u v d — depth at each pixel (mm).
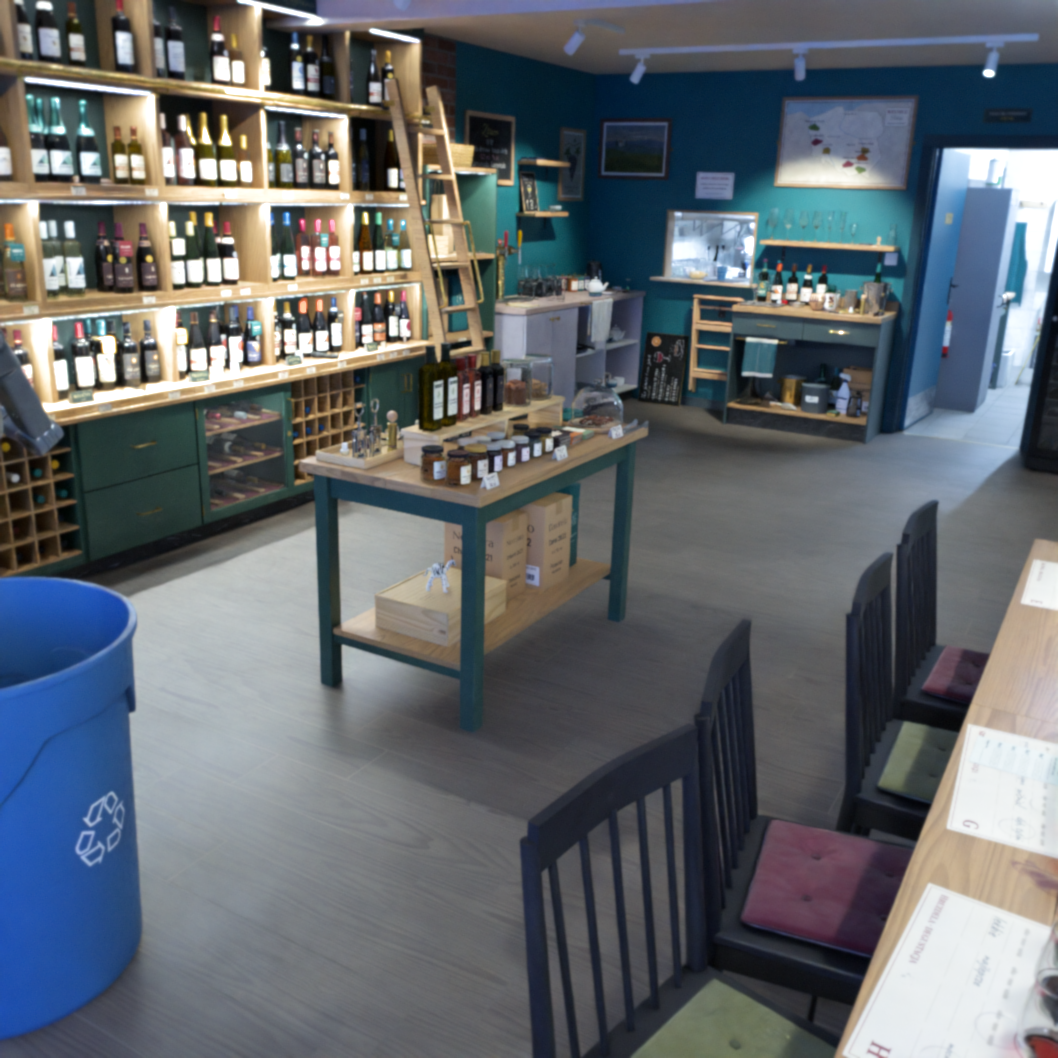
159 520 4714
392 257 6052
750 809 2105
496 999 2234
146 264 4573
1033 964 1292
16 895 1993
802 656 3966
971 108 7071
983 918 1372
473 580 3167
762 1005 1596
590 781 1442
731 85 7824
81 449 4290
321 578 3488
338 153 5502
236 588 4438
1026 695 2006
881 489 6317
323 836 2772
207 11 4951
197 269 4815
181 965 2300
